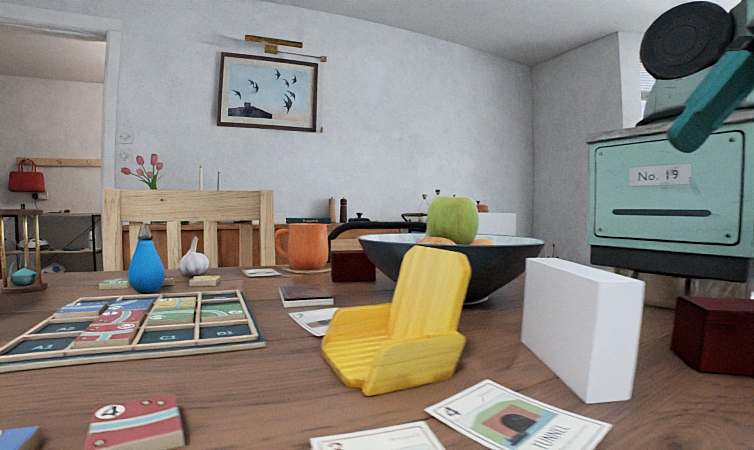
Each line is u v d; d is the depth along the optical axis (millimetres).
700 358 232
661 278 418
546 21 2412
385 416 202
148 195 786
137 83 1960
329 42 2452
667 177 380
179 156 2104
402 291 325
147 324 324
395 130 2713
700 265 356
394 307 330
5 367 218
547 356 268
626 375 203
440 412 203
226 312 359
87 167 3324
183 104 2087
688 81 417
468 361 284
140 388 215
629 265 432
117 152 1945
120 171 1961
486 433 181
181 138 2100
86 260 3373
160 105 2029
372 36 2585
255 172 2311
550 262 291
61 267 3114
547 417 193
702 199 348
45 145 3138
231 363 269
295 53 2358
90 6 1808
